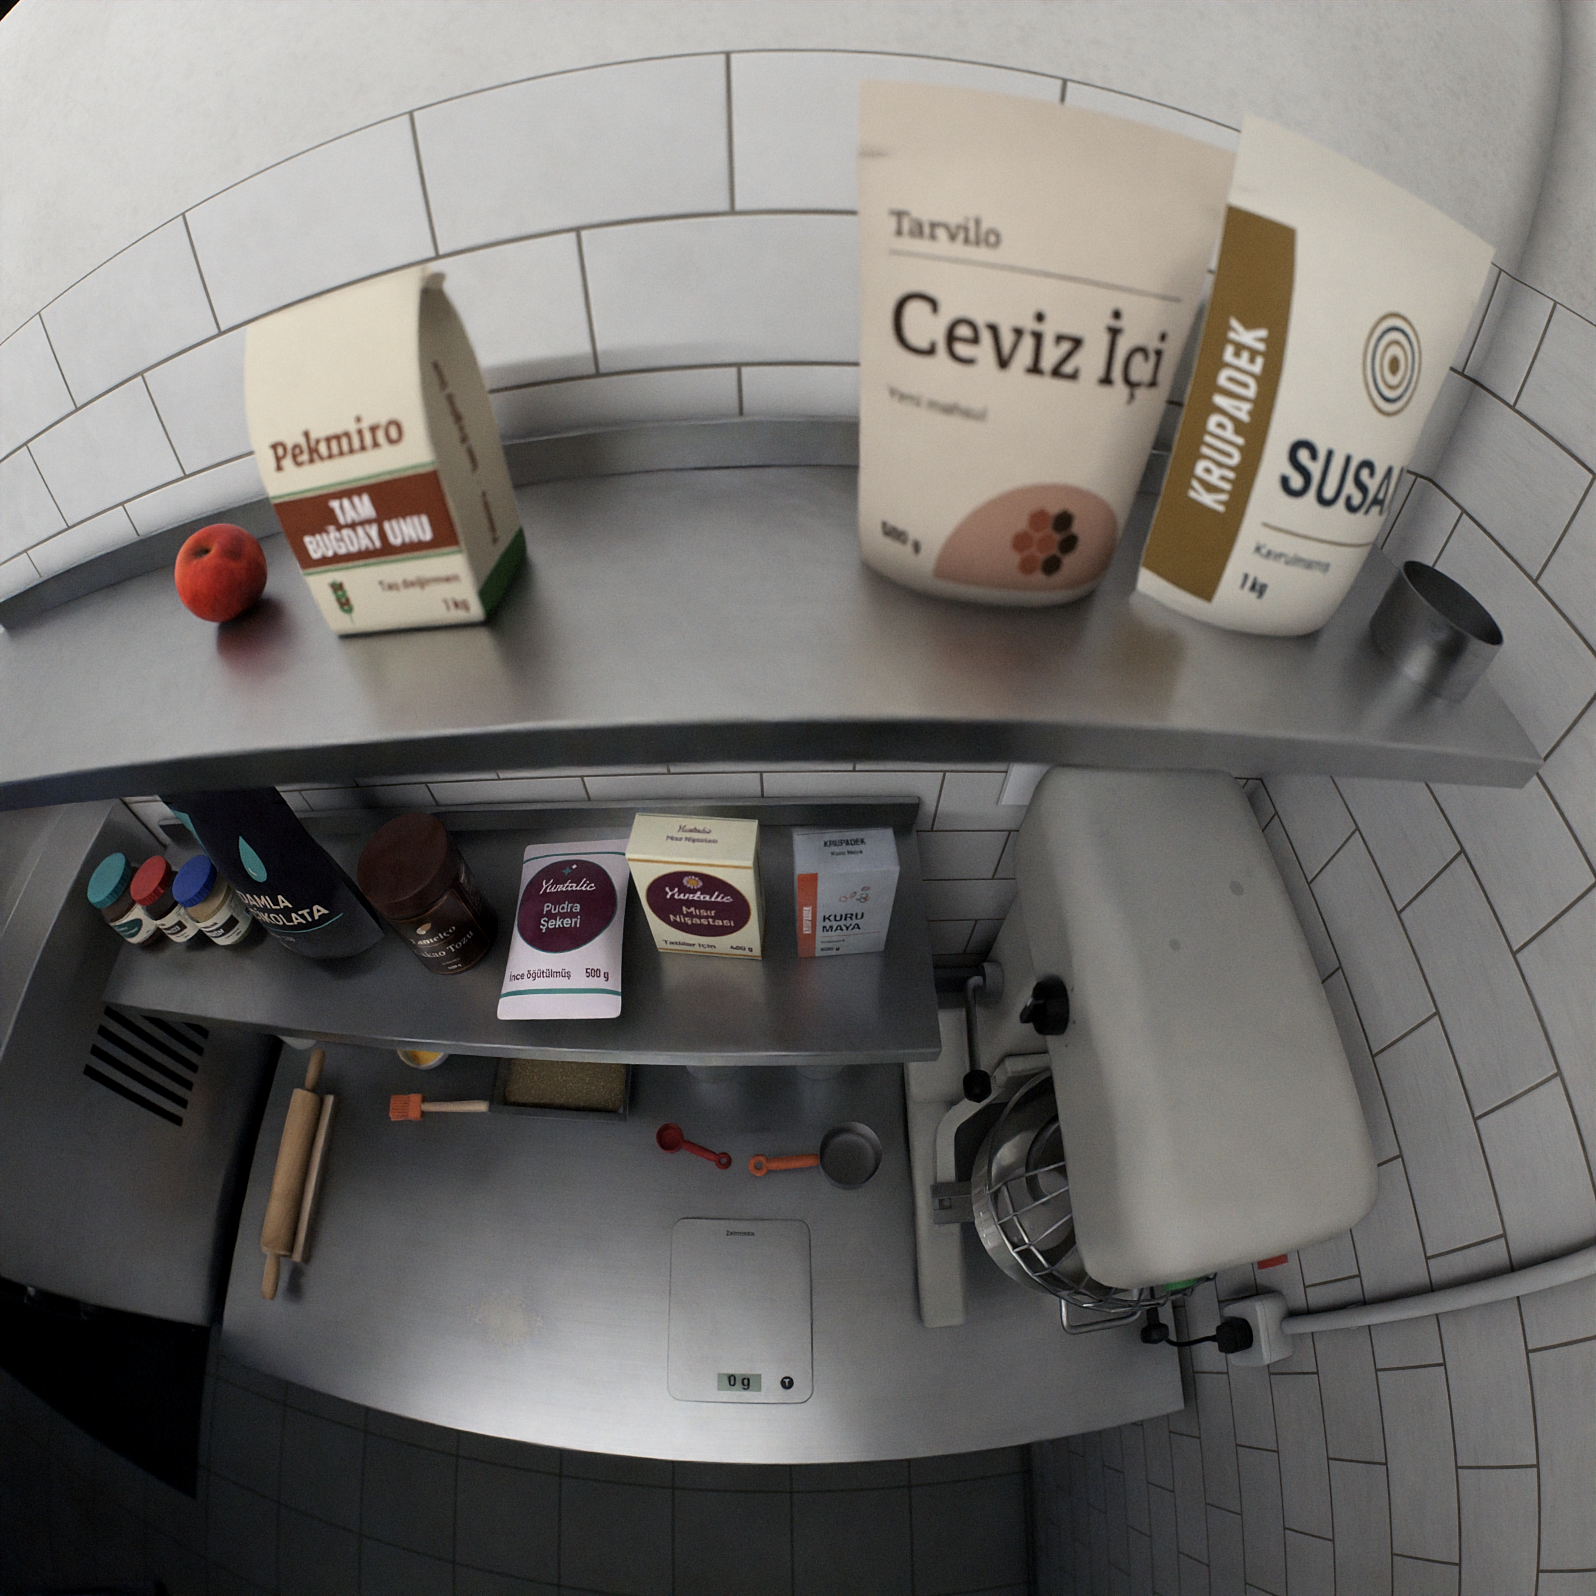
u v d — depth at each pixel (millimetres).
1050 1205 858
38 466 329
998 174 204
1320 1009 441
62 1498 825
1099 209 207
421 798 739
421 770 316
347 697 314
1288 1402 552
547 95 248
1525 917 359
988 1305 844
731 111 269
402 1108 969
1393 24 142
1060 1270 774
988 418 270
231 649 349
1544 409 272
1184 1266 360
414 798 738
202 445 376
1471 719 327
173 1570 854
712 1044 629
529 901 663
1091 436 271
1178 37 206
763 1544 1224
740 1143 983
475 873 733
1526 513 318
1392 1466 371
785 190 310
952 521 311
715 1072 994
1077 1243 471
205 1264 759
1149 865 515
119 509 393
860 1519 1264
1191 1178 376
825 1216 923
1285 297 216
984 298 236
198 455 381
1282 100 220
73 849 635
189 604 334
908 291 244
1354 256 196
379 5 173
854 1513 1273
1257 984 453
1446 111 176
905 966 677
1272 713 313
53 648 386
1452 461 382
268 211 257
